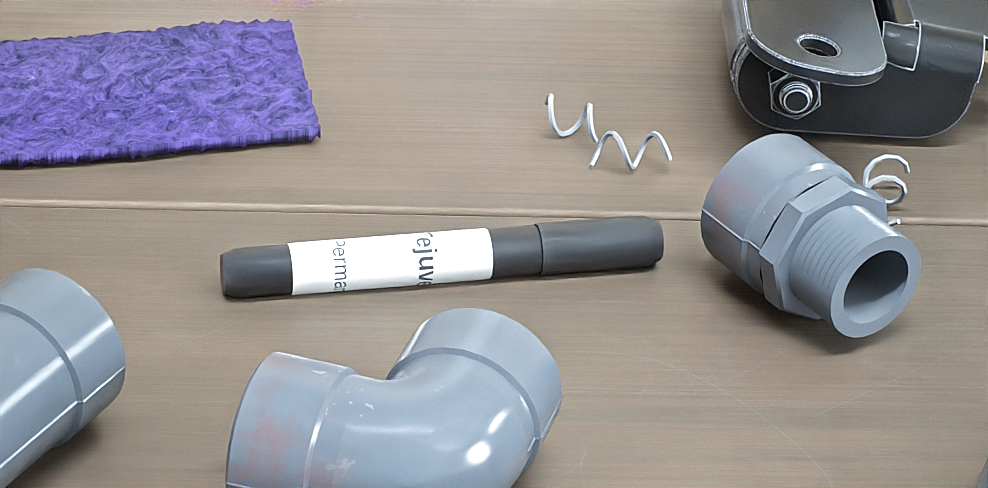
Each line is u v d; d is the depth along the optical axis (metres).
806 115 0.888
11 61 0.904
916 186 0.873
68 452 0.729
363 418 0.678
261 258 0.792
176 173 0.859
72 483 0.717
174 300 0.796
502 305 0.801
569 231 0.810
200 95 0.890
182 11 0.955
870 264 0.796
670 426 0.752
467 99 0.909
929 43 0.877
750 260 0.792
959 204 0.864
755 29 0.851
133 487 0.717
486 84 0.919
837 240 0.773
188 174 0.858
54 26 0.941
